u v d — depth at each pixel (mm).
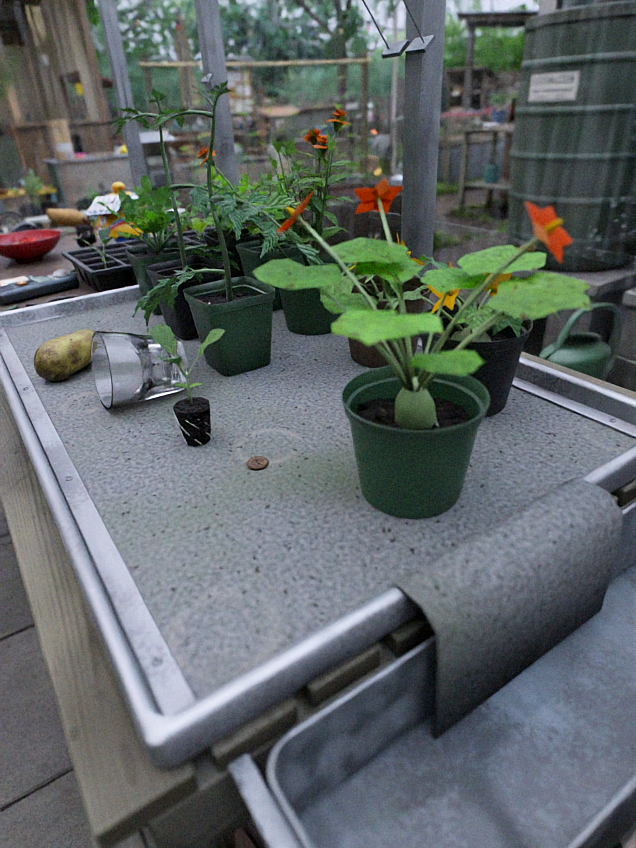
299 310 755
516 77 14207
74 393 651
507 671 382
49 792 1035
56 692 322
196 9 1144
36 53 8424
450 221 5557
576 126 1957
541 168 2093
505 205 5967
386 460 398
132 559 403
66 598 385
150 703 281
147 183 810
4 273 1215
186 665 324
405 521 425
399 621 342
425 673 347
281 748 286
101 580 387
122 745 293
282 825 265
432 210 826
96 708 312
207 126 9843
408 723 362
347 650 322
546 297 336
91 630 360
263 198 597
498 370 521
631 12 1758
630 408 524
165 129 9498
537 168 2106
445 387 455
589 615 430
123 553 409
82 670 334
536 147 2081
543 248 2228
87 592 349
